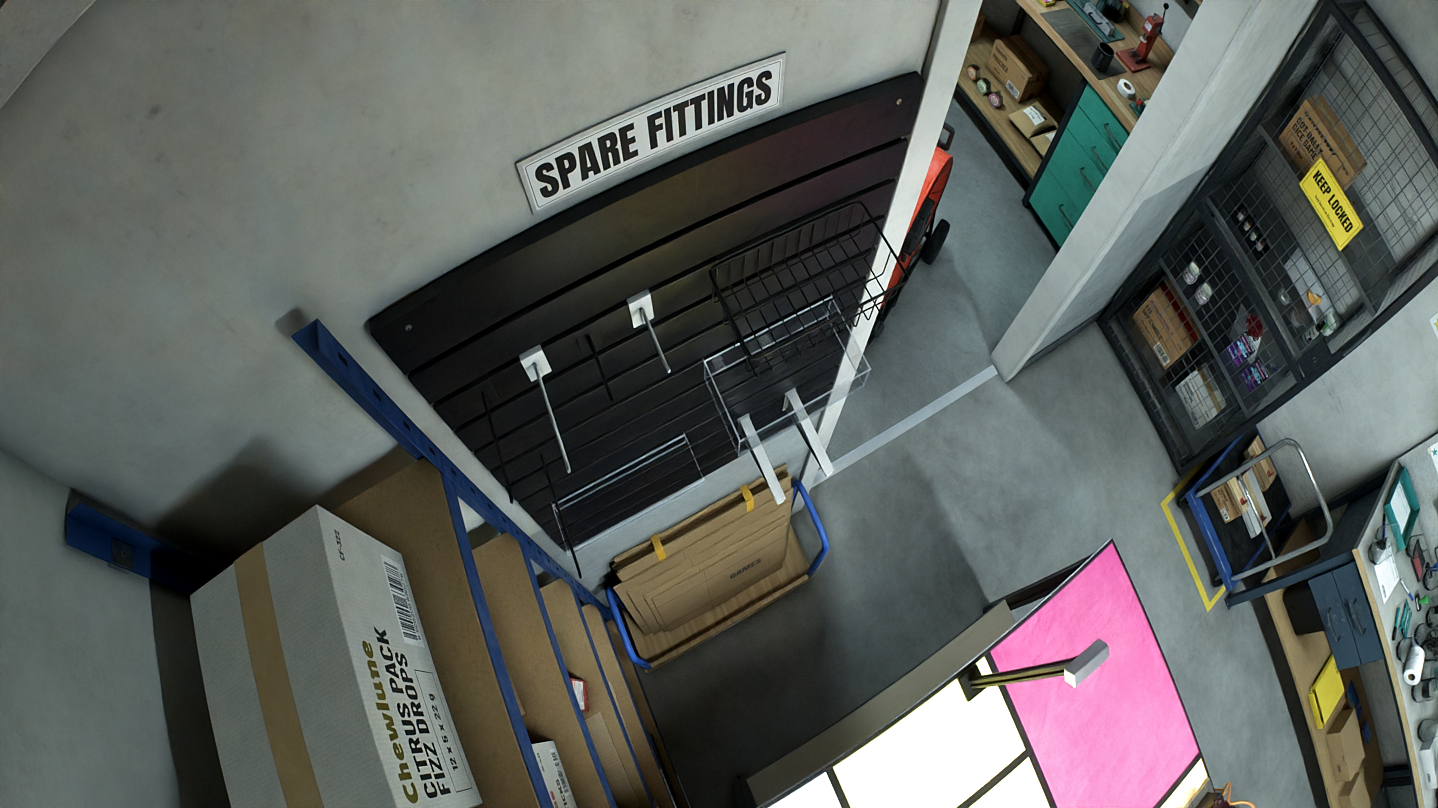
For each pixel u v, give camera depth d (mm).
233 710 477
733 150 657
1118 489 2418
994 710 1329
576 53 489
